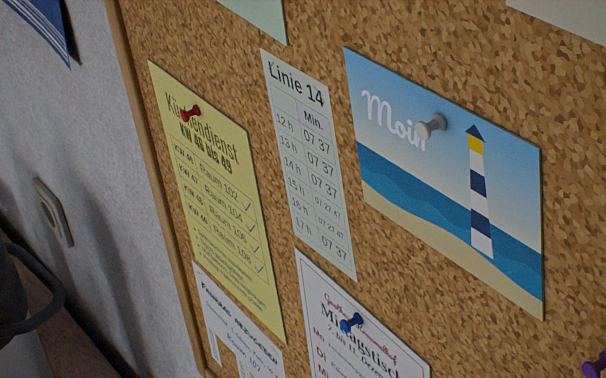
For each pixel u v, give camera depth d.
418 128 0.531
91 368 1.488
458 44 0.498
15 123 1.420
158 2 0.784
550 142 0.473
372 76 0.572
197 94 0.798
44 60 1.160
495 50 0.477
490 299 0.575
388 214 0.626
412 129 0.562
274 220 0.782
